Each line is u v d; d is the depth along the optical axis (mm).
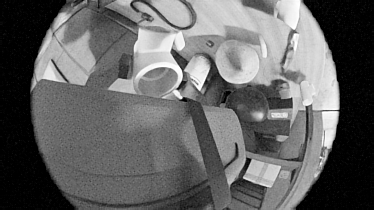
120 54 54
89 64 164
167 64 57
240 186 657
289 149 656
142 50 58
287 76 142
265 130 495
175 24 207
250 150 903
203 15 151
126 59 56
